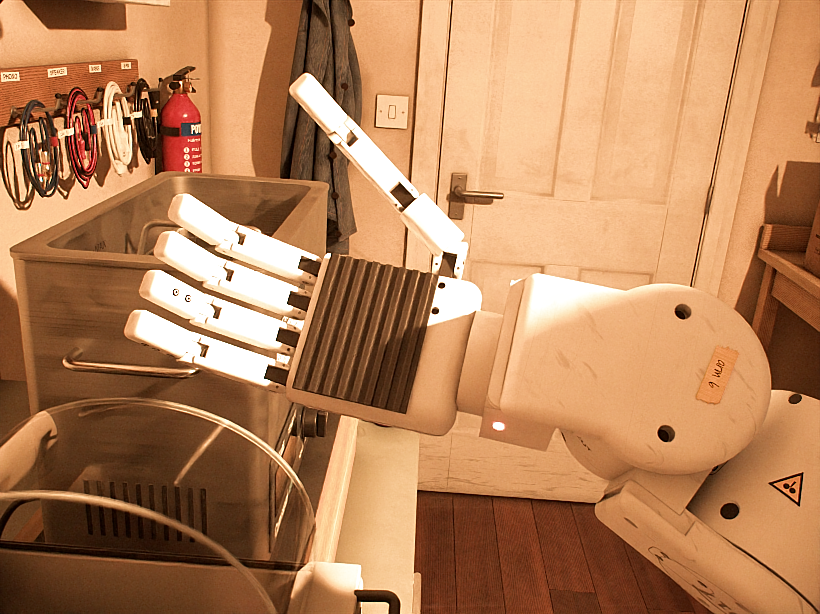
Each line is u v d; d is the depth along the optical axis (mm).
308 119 1913
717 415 314
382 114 2075
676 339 325
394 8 1993
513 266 2228
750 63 1999
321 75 1887
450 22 2041
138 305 530
